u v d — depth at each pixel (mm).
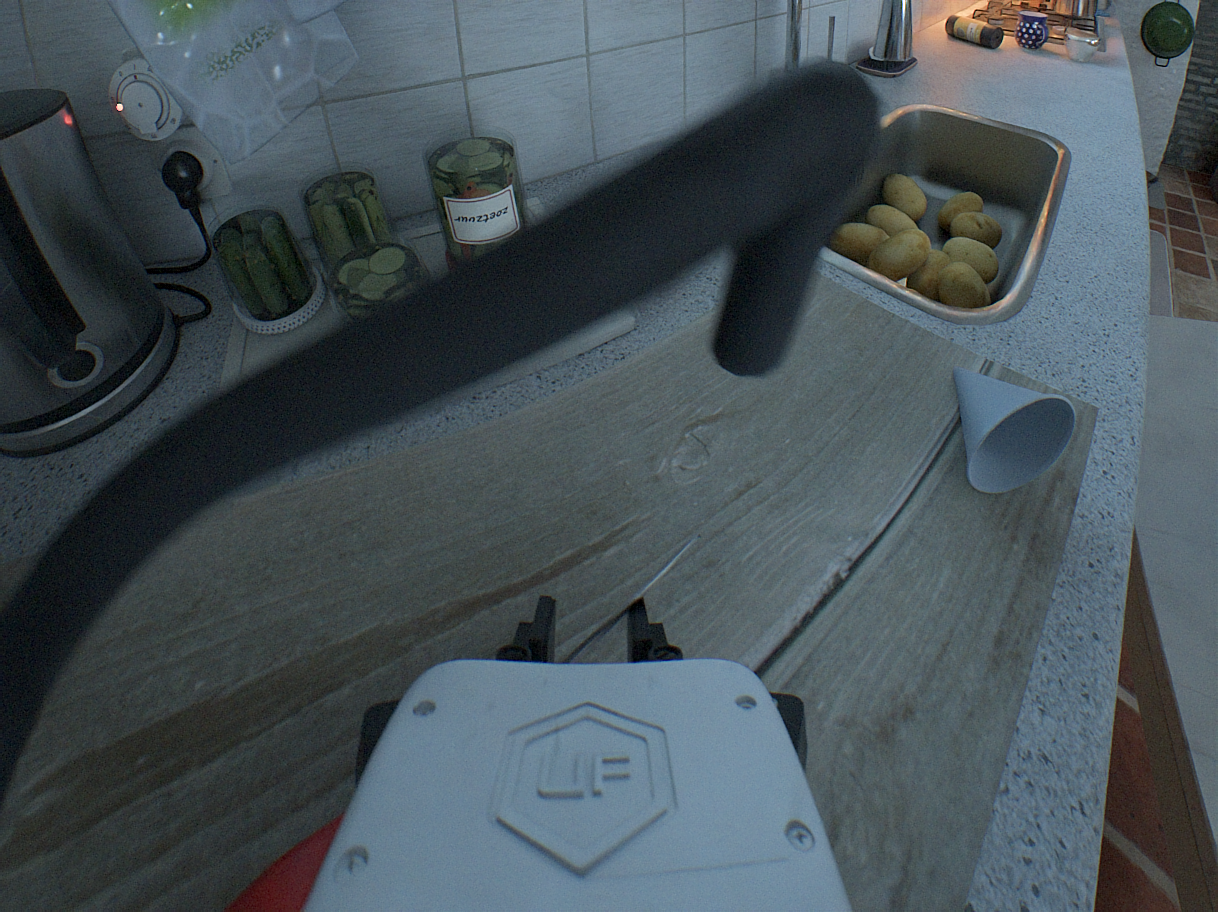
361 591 77
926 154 670
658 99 616
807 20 809
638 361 261
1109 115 525
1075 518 84
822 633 72
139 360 132
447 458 165
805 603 87
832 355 250
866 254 497
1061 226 324
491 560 108
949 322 256
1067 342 195
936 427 170
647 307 318
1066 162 430
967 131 613
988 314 249
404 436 174
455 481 151
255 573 67
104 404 97
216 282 252
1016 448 133
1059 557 70
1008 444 138
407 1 407
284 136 339
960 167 620
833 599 86
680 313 310
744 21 704
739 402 220
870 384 218
